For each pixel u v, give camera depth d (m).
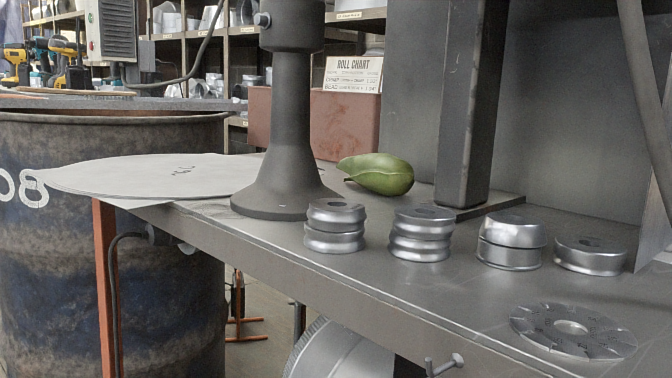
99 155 1.011
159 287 1.129
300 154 0.626
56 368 1.094
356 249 0.492
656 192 0.471
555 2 0.680
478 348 0.342
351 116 1.001
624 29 0.368
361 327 0.424
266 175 0.627
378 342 0.412
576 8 0.661
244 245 0.544
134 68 1.663
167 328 1.162
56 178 0.750
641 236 0.461
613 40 0.634
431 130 0.851
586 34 0.656
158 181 0.760
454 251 0.509
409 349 0.388
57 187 0.705
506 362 0.328
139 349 1.130
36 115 0.973
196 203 0.657
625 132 0.636
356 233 0.488
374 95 0.954
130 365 1.121
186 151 1.122
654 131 0.369
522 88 0.727
